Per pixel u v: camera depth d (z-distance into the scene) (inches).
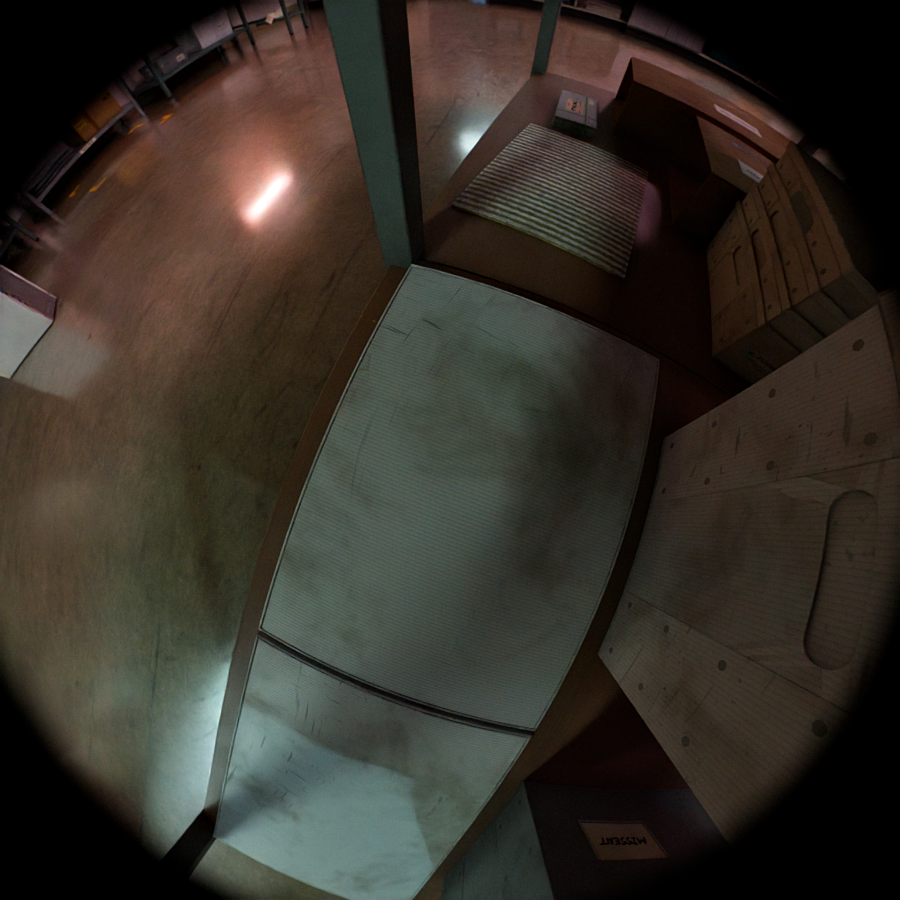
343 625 11.56
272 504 22.59
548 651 11.20
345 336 24.66
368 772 10.21
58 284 29.62
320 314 25.10
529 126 17.61
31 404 25.51
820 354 4.48
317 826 9.40
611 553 11.80
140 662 20.02
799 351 9.10
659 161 17.37
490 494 12.32
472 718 10.79
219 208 28.90
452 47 38.69
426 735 10.61
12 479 23.62
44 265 31.53
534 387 12.98
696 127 13.06
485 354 13.25
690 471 10.15
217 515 22.49
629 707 11.13
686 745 4.68
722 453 8.36
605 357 13.18
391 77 5.30
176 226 28.96
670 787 9.80
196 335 25.39
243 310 25.57
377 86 5.55
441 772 10.20
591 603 11.48
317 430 13.68
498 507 12.23
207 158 32.13
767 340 10.06
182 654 20.37
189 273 27.00
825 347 4.31
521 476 12.40
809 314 7.40
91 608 20.84
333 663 11.27
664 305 14.55
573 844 6.42
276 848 8.90
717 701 4.65
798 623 3.62
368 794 9.94
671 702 6.10
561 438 12.61
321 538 12.15
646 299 14.60
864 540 2.82
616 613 11.90
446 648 11.35
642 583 10.92
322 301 25.33
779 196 7.74
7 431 25.05
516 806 9.40
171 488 22.93
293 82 36.86
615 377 13.01
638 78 13.12
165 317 26.08
